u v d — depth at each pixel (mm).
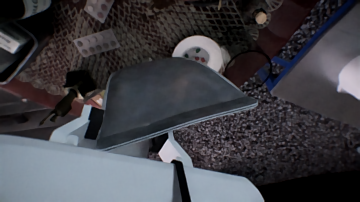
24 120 853
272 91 738
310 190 1982
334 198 1845
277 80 734
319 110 781
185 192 108
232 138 1750
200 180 128
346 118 801
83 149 105
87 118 134
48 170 88
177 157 145
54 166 90
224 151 1873
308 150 1805
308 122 1587
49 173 87
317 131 1646
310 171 2008
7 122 886
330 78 690
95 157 104
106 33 429
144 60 468
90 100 516
